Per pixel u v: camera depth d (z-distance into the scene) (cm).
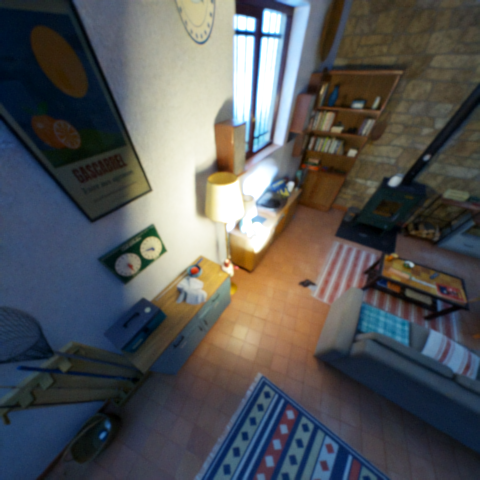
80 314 100.8
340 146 278.7
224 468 140.6
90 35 57.4
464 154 232.1
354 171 310.2
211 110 110.3
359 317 172.0
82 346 108.0
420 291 190.5
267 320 218.6
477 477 134.8
